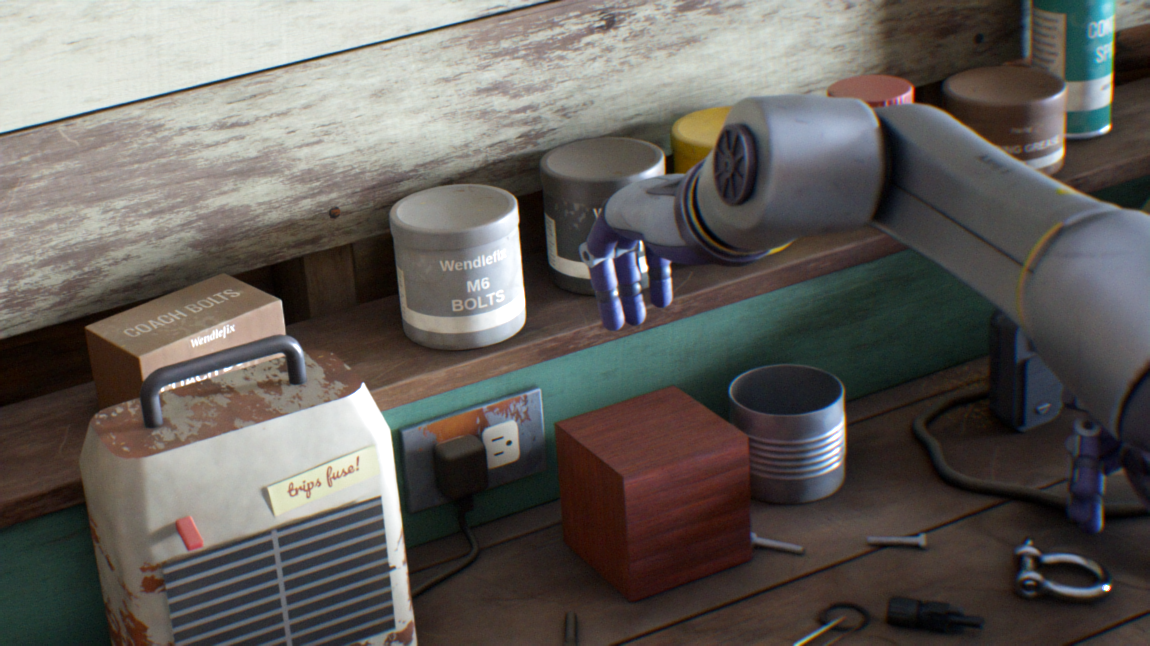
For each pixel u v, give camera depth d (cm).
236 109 140.9
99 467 121.5
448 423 141.3
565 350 142.6
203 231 143.0
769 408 149.3
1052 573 130.8
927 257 98.3
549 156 149.0
